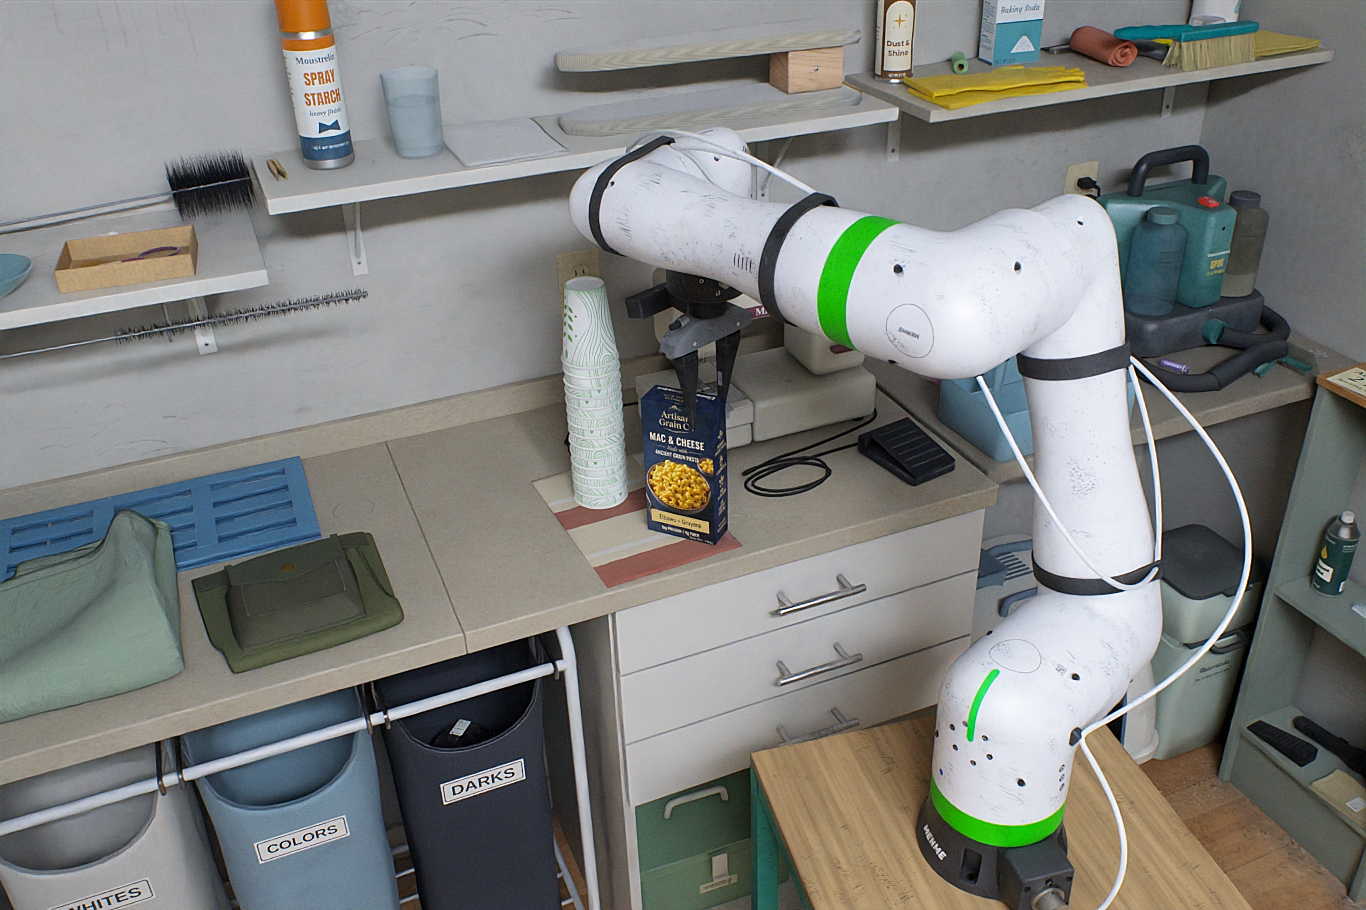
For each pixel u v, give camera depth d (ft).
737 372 6.304
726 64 6.182
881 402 6.535
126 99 5.166
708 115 5.664
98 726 4.490
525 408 6.555
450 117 5.747
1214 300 7.048
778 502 5.695
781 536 5.447
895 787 4.404
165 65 5.167
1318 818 7.393
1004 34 6.471
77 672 4.477
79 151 5.185
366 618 4.863
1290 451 7.555
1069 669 3.773
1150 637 4.067
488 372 6.435
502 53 5.708
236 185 5.233
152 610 4.641
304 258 5.774
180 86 5.226
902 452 5.834
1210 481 8.260
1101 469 3.887
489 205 6.020
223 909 6.309
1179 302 7.101
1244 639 7.750
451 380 6.370
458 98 5.721
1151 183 7.694
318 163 5.195
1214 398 6.602
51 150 5.141
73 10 4.943
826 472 5.861
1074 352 3.752
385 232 5.873
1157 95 7.391
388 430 6.290
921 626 6.099
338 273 5.872
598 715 6.001
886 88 6.188
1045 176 7.329
